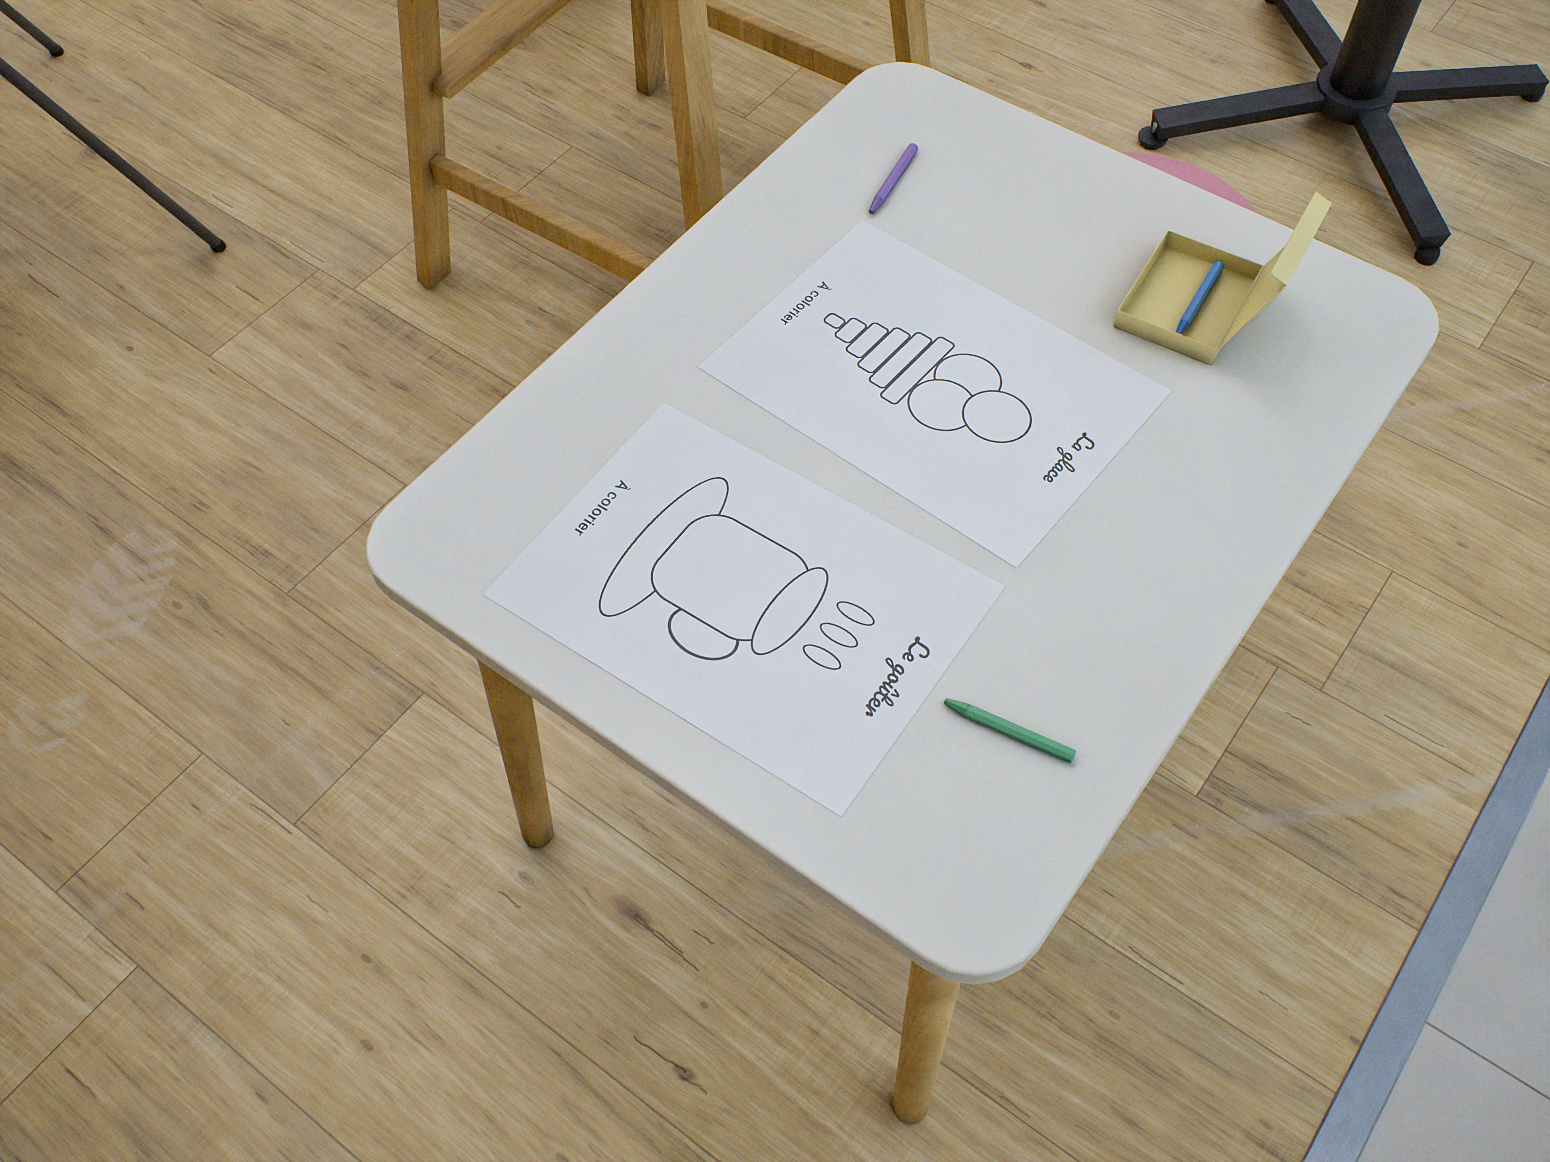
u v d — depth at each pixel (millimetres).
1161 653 977
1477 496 1693
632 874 1443
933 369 1119
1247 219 1208
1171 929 1407
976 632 988
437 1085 1331
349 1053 1347
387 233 1949
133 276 1908
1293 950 1395
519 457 1075
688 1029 1357
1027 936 869
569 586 1010
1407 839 1457
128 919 1421
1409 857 1446
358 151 2041
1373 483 1704
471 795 1491
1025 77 2119
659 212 1968
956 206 1220
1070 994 1373
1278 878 1435
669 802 1485
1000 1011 1364
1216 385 1108
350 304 1877
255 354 1831
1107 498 1050
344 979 1386
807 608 999
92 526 1684
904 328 1143
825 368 1120
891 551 1025
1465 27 2176
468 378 1806
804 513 1044
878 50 2157
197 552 1663
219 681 1568
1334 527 1670
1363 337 1134
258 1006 1372
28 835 1471
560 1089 1328
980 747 939
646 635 988
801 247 1194
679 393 1108
